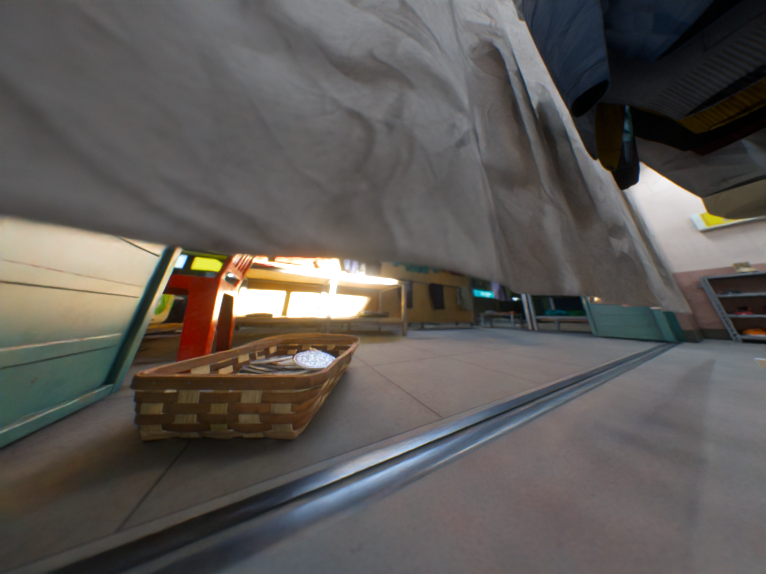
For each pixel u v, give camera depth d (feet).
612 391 1.564
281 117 0.440
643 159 1.624
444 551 0.486
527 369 2.184
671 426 1.067
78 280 0.929
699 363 2.602
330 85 0.547
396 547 0.493
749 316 4.923
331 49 0.602
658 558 0.478
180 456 0.794
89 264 0.980
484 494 0.644
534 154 1.136
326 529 0.532
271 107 0.433
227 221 0.324
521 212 0.966
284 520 0.545
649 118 1.266
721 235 5.961
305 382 0.904
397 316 8.326
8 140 0.202
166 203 0.286
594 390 1.580
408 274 9.314
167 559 0.463
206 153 0.333
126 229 0.254
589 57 0.854
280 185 0.384
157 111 0.297
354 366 2.207
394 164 0.458
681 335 5.028
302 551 0.482
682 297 3.346
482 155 0.977
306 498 0.621
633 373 2.085
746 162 1.184
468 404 1.298
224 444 0.870
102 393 1.183
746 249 5.585
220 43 0.385
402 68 0.622
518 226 0.930
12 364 0.756
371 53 0.632
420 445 0.868
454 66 0.841
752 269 5.050
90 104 0.247
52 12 0.231
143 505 0.591
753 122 0.980
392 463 0.772
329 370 1.041
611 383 1.755
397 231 0.379
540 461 0.794
